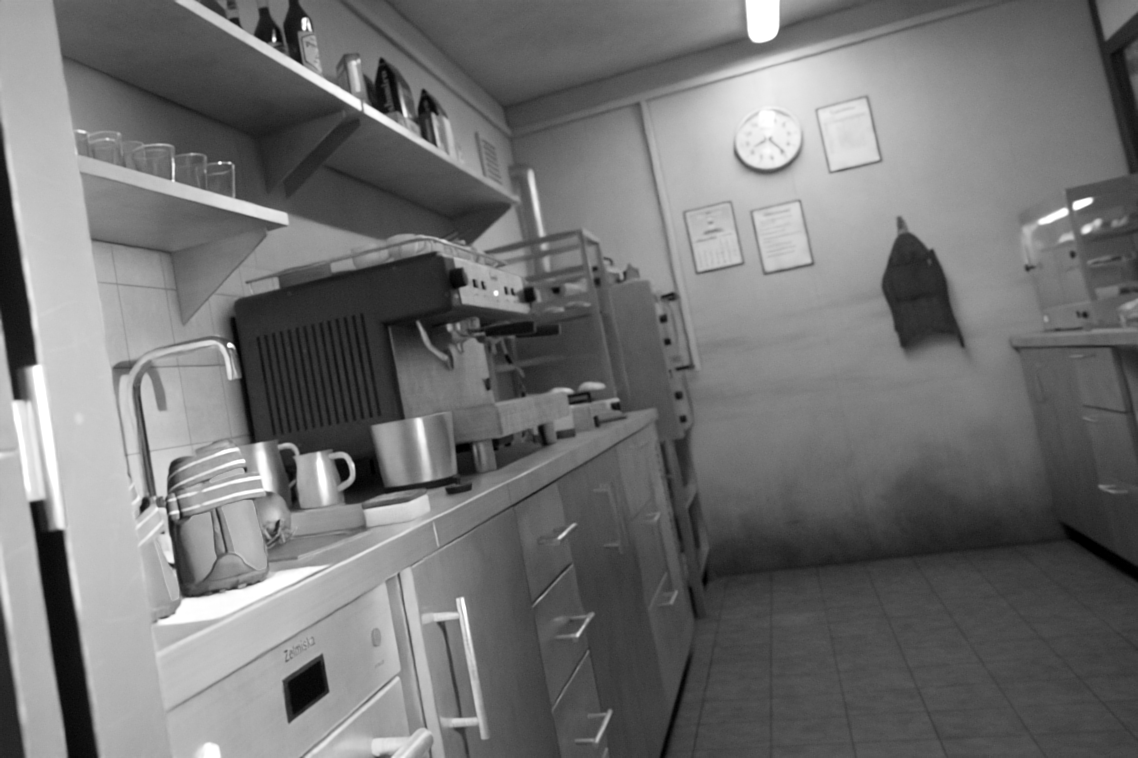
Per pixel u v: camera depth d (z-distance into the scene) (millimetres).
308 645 963
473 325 2073
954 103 4443
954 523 4433
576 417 2796
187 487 935
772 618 3869
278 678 901
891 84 4534
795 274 4676
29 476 590
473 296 2034
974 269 4411
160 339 1840
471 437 1878
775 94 4712
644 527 2909
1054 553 4083
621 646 2252
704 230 4819
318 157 2435
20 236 631
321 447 1979
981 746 2389
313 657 969
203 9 1688
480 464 1901
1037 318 4323
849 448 4588
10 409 584
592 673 1936
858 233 4580
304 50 2182
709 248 4810
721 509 4789
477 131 4544
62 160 684
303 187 2599
